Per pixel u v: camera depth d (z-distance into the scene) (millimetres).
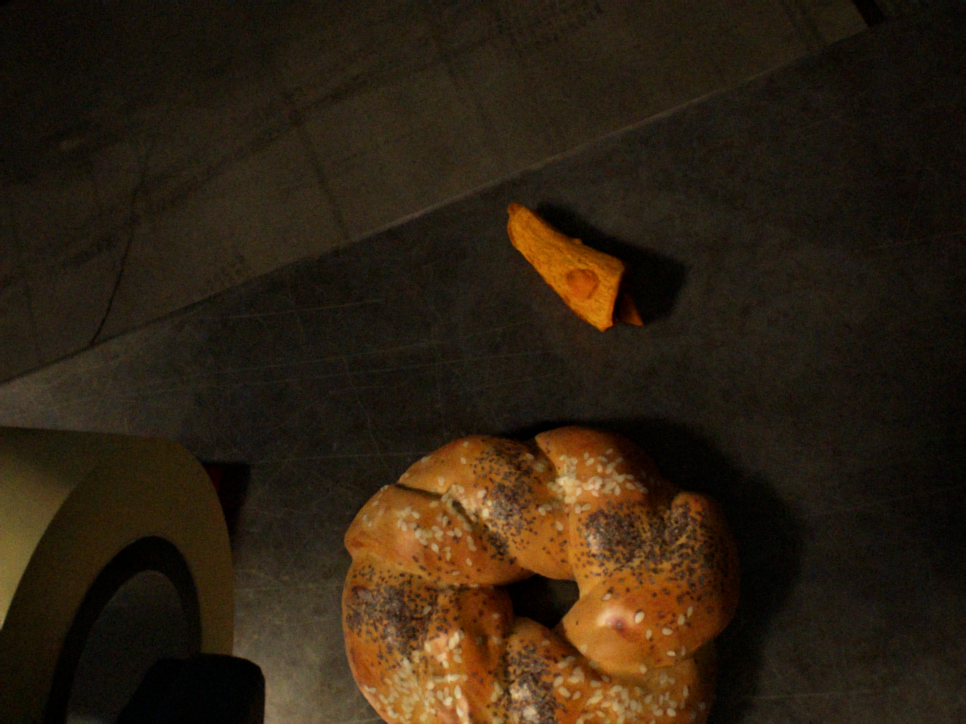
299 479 287
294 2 1459
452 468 253
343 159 1359
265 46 1442
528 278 295
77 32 1509
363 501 281
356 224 1323
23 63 1506
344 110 1384
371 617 248
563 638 240
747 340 278
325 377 296
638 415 276
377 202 1329
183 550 120
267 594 277
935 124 290
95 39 1498
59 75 1488
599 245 295
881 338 272
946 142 287
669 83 1314
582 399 281
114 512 104
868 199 286
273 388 297
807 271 282
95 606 103
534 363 286
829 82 299
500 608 244
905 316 273
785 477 265
